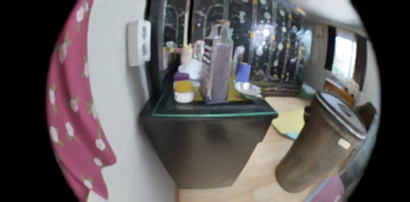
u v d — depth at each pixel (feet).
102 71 0.410
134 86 0.861
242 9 3.960
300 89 6.640
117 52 0.533
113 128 0.526
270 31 4.577
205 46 0.981
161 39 1.047
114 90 0.561
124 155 0.591
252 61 5.361
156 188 0.984
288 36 4.702
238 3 3.784
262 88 6.213
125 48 0.625
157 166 1.232
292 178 1.579
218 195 1.940
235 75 1.907
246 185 2.166
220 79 1.010
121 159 0.537
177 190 1.922
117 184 0.372
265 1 3.667
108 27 0.346
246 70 1.606
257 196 1.830
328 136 0.959
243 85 1.396
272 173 2.392
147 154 1.018
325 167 0.909
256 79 5.888
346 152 0.575
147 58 0.870
